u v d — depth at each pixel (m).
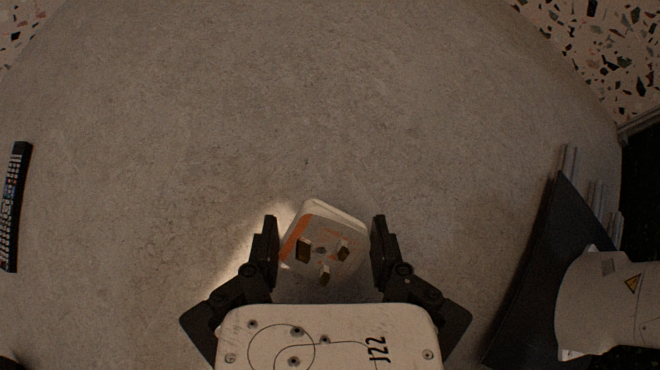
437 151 0.351
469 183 0.349
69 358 0.230
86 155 0.288
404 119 0.353
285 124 0.330
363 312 0.128
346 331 0.118
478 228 0.340
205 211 0.300
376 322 0.122
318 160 0.328
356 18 0.377
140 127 0.306
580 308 0.255
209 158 0.311
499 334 0.282
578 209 0.333
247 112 0.327
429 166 0.345
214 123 0.320
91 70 0.309
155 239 0.286
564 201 0.330
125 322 0.261
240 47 0.343
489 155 0.363
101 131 0.297
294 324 0.121
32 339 0.218
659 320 0.124
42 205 0.264
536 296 0.296
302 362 0.105
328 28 0.366
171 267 0.284
